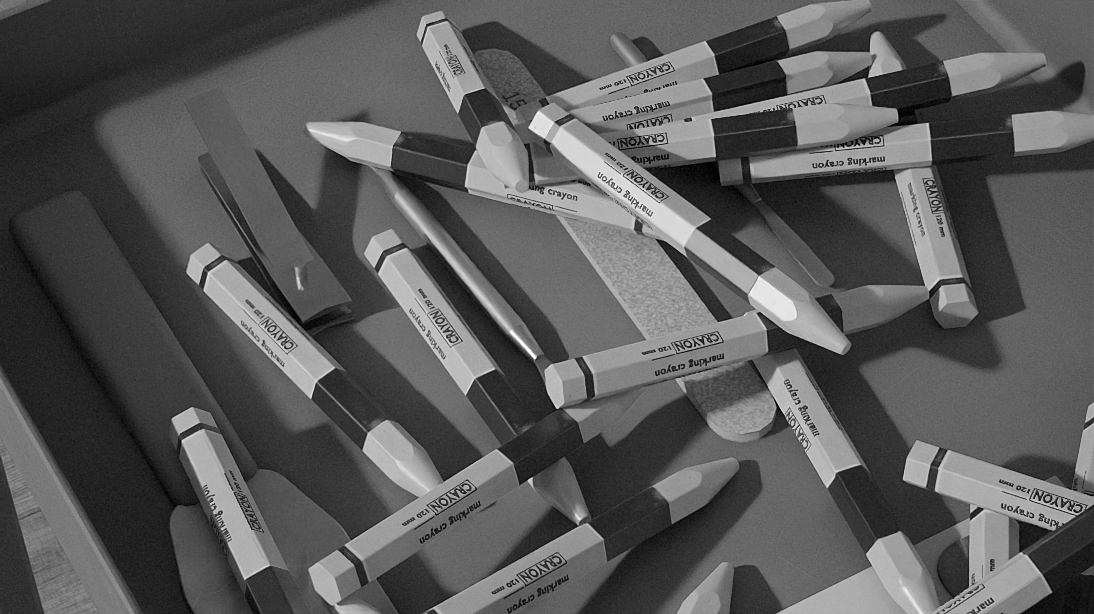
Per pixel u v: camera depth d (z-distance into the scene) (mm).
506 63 880
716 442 781
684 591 747
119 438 787
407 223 840
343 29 898
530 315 814
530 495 770
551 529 762
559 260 828
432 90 878
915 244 820
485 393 779
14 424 747
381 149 842
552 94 875
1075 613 721
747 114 823
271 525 756
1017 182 845
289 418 790
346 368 802
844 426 783
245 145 833
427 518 727
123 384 786
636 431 784
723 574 741
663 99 847
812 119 820
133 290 810
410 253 815
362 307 818
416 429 786
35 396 798
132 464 780
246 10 888
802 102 841
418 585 750
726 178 833
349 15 902
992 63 842
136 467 780
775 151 825
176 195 850
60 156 862
